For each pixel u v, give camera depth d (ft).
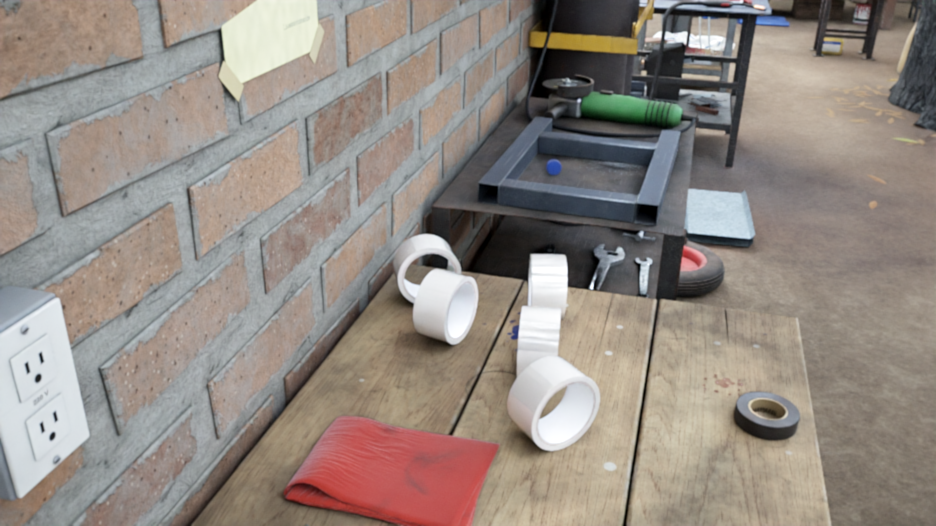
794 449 3.141
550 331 3.342
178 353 2.607
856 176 14.558
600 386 3.491
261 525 2.734
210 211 2.672
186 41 2.452
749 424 3.201
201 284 2.690
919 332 9.739
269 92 2.949
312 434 3.167
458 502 2.812
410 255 3.951
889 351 9.346
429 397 3.397
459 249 5.945
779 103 18.866
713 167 14.842
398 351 3.707
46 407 1.853
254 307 3.078
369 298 4.241
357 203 3.932
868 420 8.180
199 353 2.729
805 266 11.273
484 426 3.232
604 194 4.773
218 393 2.880
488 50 5.998
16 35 1.820
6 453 1.769
